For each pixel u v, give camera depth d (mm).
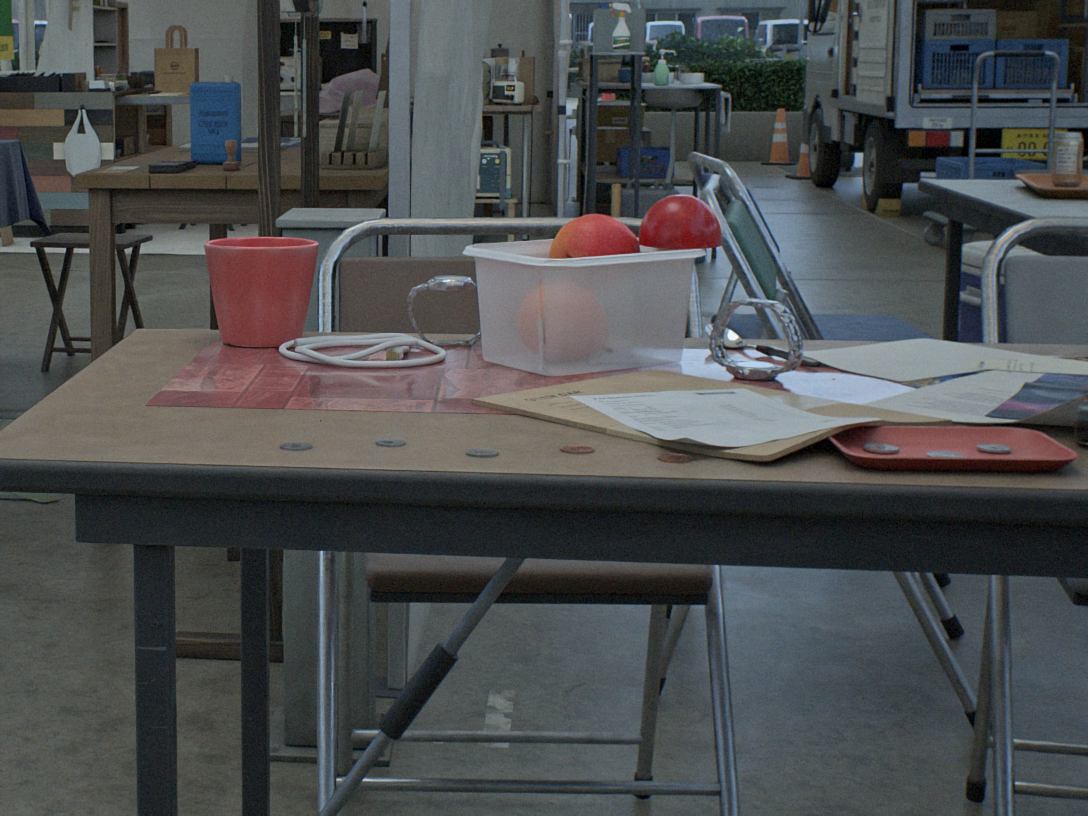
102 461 1243
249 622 1796
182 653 2947
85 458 1251
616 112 10498
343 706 2346
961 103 9903
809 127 12975
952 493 1153
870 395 1453
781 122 15061
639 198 8622
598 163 9934
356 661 2514
